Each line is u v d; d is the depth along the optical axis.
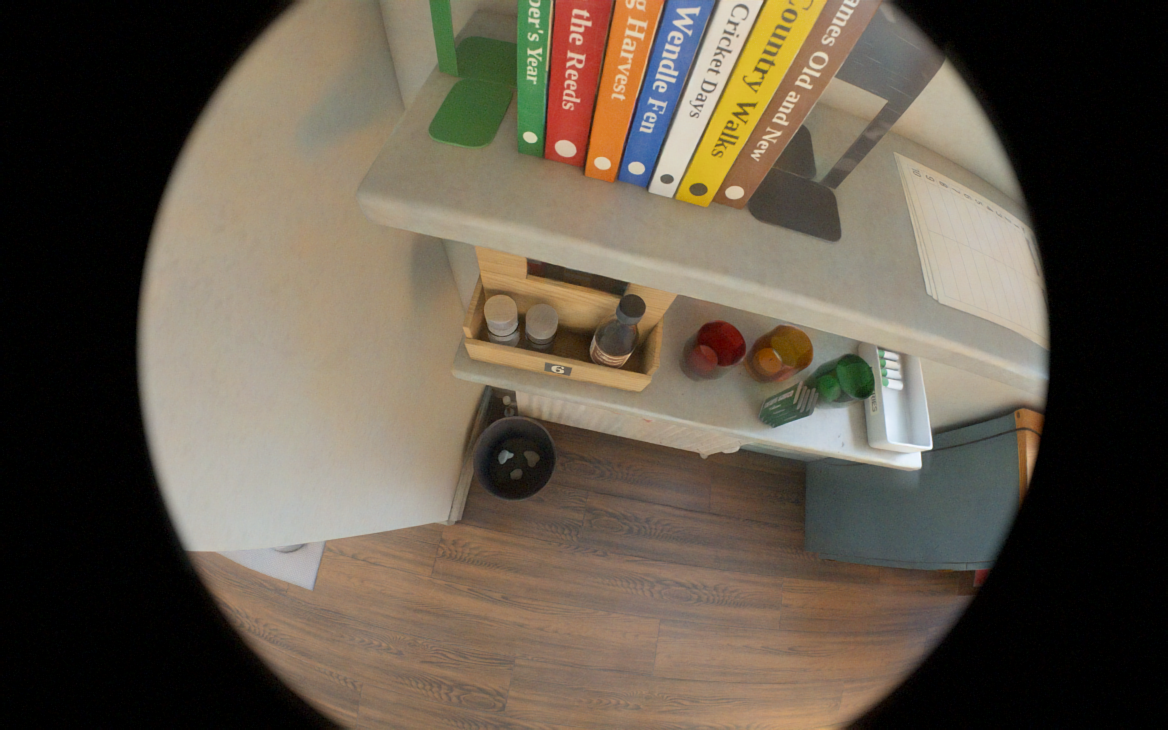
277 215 0.263
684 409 0.533
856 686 1.228
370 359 0.469
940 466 0.943
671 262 0.225
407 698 1.052
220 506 0.252
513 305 0.449
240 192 0.223
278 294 0.285
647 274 0.232
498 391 1.369
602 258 0.226
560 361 0.472
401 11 0.303
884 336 0.244
